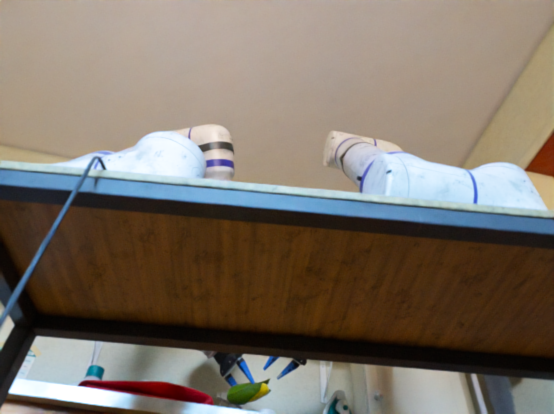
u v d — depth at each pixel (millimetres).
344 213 603
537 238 611
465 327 819
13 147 2393
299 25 1879
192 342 843
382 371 1719
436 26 1853
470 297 759
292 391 1746
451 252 686
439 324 817
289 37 1916
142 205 607
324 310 806
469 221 610
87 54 2015
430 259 699
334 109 2139
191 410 1041
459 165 2324
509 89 2025
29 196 607
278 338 859
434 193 823
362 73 2009
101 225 685
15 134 2335
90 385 1080
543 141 1727
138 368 1684
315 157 2336
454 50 1917
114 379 1637
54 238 711
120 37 1954
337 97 2096
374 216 603
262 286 768
